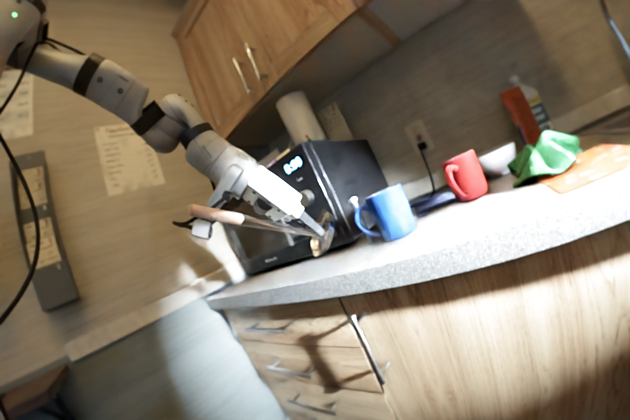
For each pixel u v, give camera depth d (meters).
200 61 0.957
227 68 0.861
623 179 0.152
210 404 0.667
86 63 0.230
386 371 0.455
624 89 0.359
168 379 0.613
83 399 0.414
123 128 0.751
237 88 0.855
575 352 0.227
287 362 0.672
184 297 0.745
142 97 0.309
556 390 0.247
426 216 0.539
